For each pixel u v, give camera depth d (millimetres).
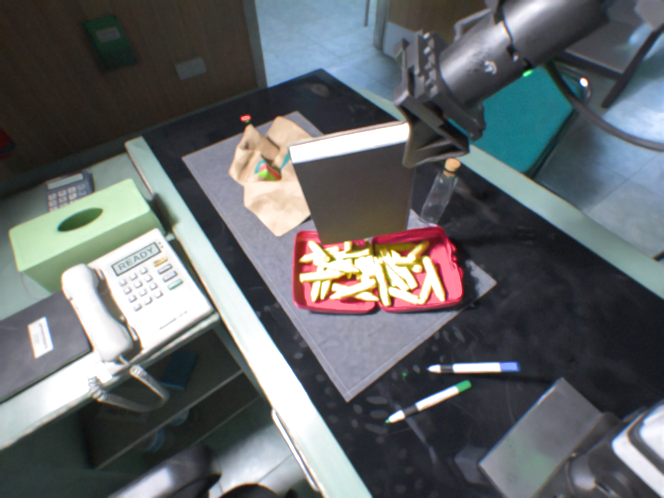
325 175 399
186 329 599
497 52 259
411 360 541
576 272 634
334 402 506
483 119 317
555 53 252
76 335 579
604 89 2387
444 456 462
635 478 319
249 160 768
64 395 536
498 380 521
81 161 1936
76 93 1714
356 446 471
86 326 565
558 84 294
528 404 500
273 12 3321
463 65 277
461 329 571
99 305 546
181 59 1898
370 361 537
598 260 649
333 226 510
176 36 1811
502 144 1122
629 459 316
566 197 1767
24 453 603
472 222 711
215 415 1096
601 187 1807
